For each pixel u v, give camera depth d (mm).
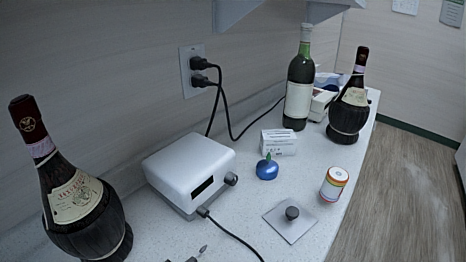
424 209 1187
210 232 312
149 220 323
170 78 392
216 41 455
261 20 562
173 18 346
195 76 422
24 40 171
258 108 686
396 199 1299
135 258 261
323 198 349
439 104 1811
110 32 266
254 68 619
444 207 1171
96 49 259
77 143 279
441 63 1642
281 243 297
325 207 356
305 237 305
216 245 293
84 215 190
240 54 542
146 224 316
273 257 277
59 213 173
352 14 2044
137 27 299
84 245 186
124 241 257
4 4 131
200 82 415
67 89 243
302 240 300
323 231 313
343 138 519
